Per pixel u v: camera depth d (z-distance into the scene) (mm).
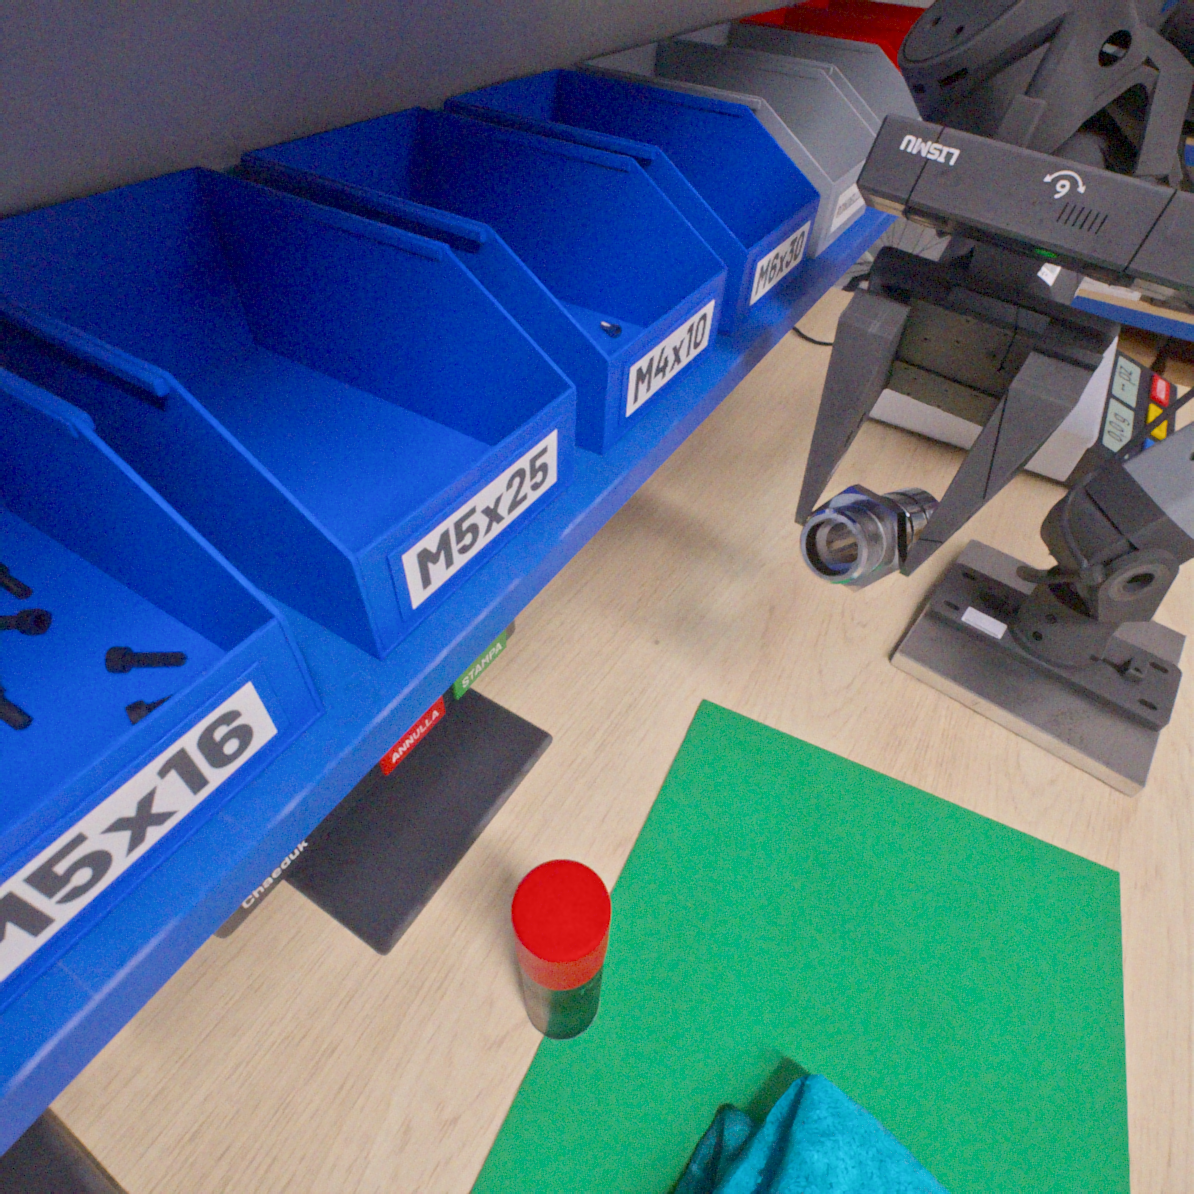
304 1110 366
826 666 586
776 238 399
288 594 240
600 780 504
